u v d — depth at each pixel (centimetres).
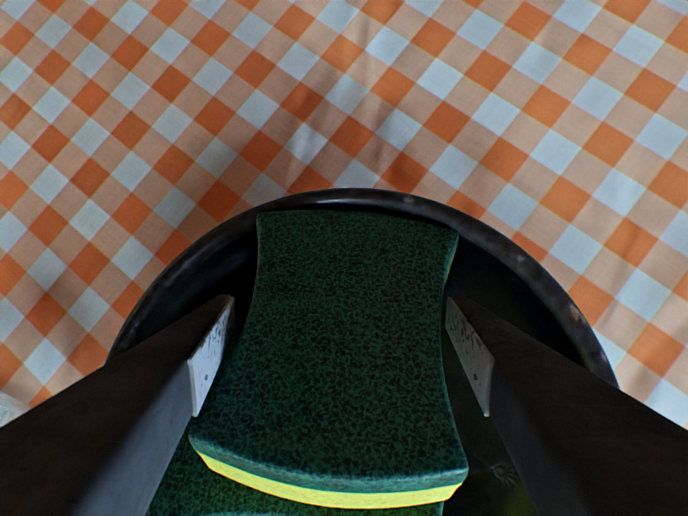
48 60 26.9
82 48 26.7
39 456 7.5
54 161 25.5
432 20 24.1
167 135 24.9
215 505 13.9
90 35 26.8
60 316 23.8
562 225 21.3
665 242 20.6
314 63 24.6
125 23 26.6
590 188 21.5
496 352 11.2
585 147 21.9
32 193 25.3
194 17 26.1
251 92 24.7
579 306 20.6
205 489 14.1
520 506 17.6
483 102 22.9
